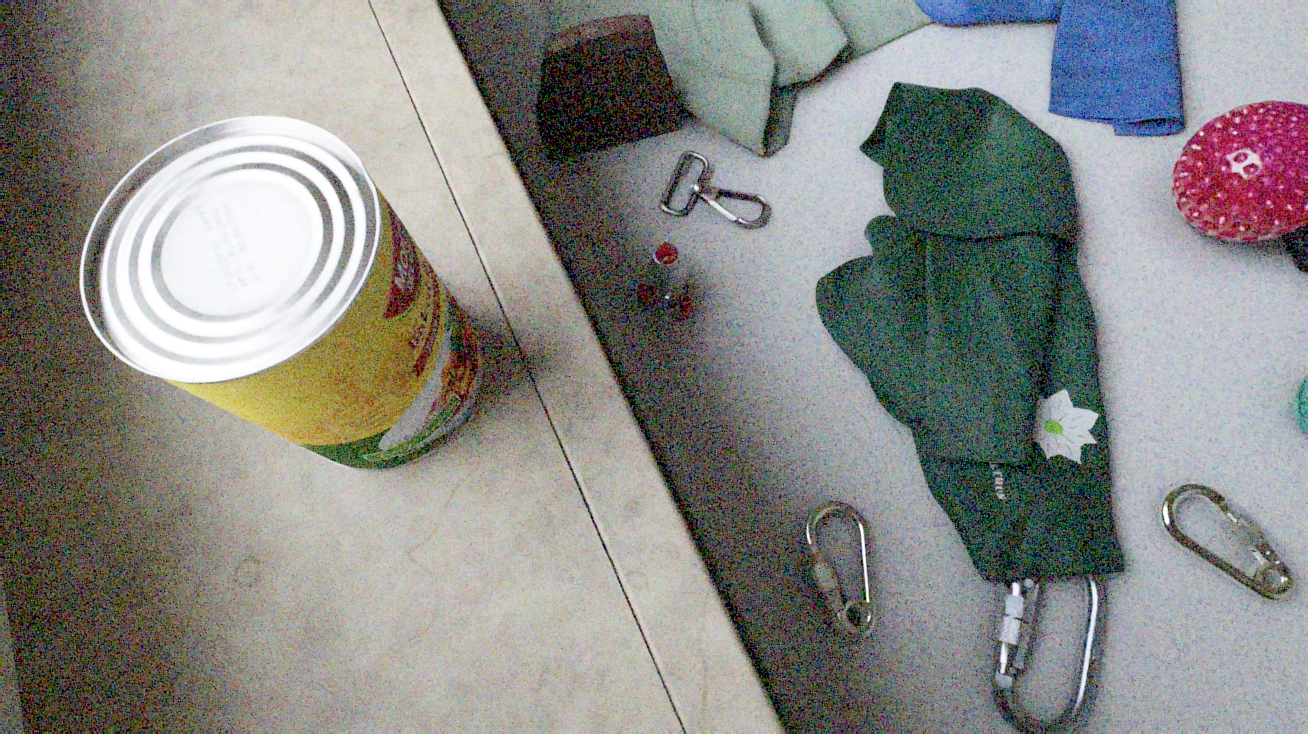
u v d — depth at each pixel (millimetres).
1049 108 522
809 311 479
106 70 335
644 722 234
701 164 521
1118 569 401
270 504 264
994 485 421
